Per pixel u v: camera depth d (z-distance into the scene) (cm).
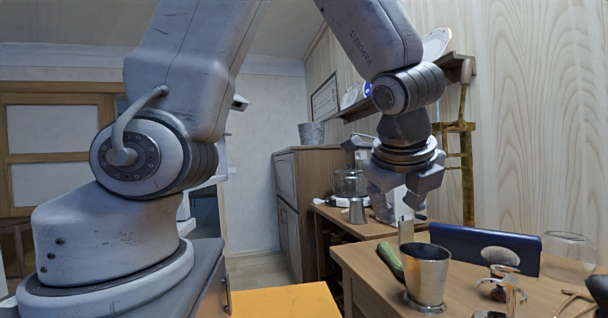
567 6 42.8
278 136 221.4
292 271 159.2
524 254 40.2
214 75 15.8
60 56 172.7
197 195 593.0
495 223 61.3
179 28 15.7
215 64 15.9
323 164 132.8
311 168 130.8
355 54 19.2
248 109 213.5
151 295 15.0
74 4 126.6
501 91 57.4
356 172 107.7
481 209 65.0
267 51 202.4
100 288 13.4
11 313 13.6
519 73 53.0
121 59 184.7
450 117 73.0
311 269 131.3
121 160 13.1
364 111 121.7
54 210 14.8
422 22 80.0
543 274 40.1
